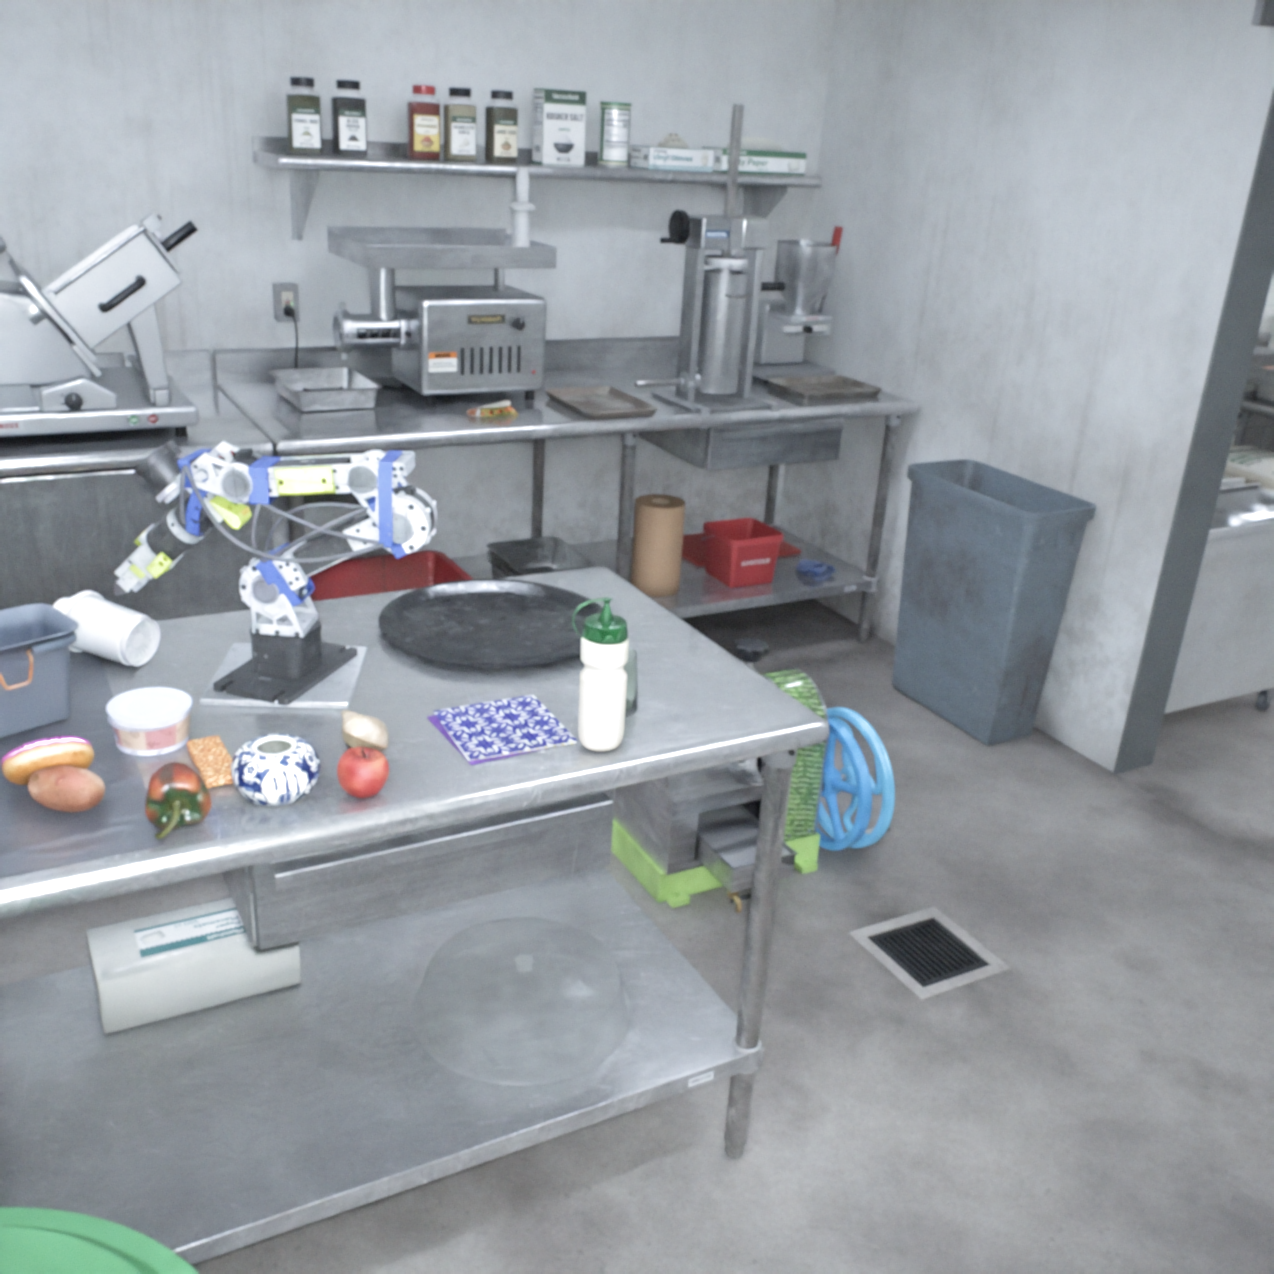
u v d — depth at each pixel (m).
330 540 1.803
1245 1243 2.150
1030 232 3.726
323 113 3.697
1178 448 3.378
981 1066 2.520
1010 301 3.832
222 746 1.690
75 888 1.424
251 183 3.674
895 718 3.985
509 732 1.801
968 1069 2.509
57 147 3.409
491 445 4.349
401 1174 1.867
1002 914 3.016
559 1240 2.073
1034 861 3.246
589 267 4.278
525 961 2.345
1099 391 3.583
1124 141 3.395
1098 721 3.754
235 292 3.764
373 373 4.028
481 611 2.224
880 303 4.357
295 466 1.774
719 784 2.925
